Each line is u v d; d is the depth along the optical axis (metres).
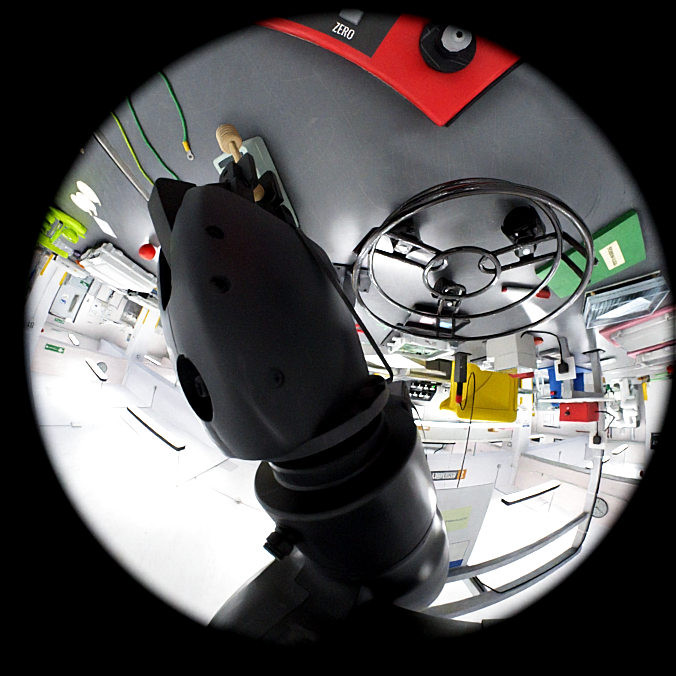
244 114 0.097
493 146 0.095
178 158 0.128
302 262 0.070
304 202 0.236
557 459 2.209
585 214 0.090
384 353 1.202
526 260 0.157
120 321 3.634
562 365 0.361
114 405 1.627
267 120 0.109
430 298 0.438
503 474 2.286
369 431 0.060
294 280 0.059
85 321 2.226
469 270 0.301
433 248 0.199
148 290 0.556
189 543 0.561
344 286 0.398
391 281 0.409
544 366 0.740
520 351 0.426
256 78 0.059
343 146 0.145
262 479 0.056
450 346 0.645
